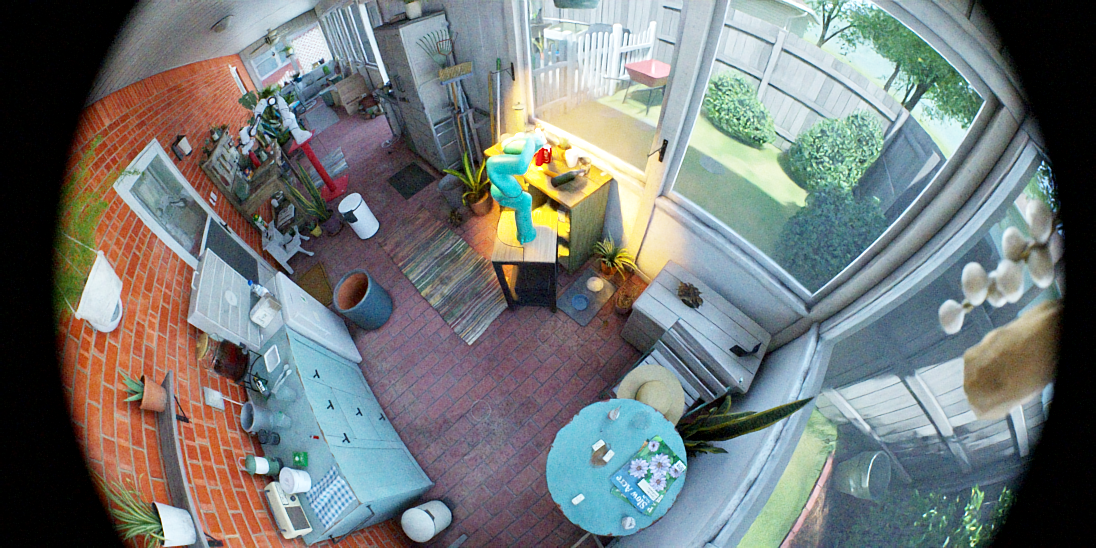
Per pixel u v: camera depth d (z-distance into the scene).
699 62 0.897
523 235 1.568
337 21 3.585
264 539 0.434
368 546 0.929
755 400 1.327
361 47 3.482
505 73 1.765
